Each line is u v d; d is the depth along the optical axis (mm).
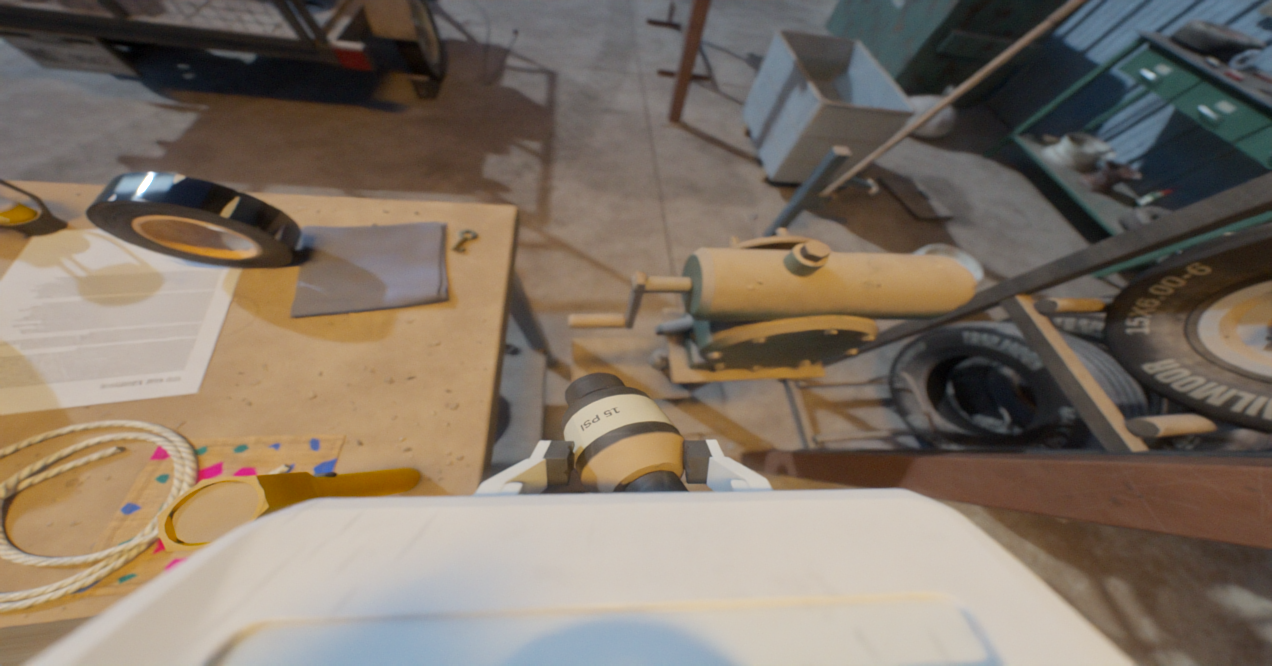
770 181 2119
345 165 1674
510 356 1068
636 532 92
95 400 336
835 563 84
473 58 2326
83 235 417
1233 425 500
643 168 2009
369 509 97
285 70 1966
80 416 329
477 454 364
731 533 92
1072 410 836
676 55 2806
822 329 425
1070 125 2673
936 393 1336
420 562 81
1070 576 1222
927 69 2566
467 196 1693
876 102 1848
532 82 2287
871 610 75
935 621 73
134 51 1856
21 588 269
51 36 1318
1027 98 2947
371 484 270
